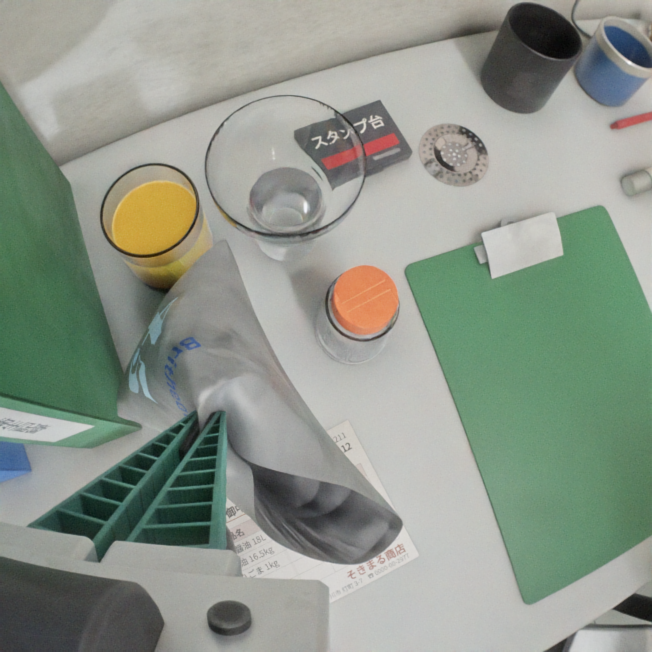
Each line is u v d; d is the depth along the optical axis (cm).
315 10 46.8
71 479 44.4
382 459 46.4
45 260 35.0
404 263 50.4
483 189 52.5
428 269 50.0
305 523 25.0
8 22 30.9
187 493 13.2
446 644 43.1
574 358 49.0
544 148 54.1
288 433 20.0
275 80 55.3
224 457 16.5
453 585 44.3
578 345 49.3
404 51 55.8
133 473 14.3
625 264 51.5
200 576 7.9
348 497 27.3
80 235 48.2
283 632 6.8
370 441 46.7
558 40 49.9
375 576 44.1
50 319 32.2
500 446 46.9
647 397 48.6
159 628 6.6
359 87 54.4
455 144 53.4
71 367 33.1
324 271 49.8
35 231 34.5
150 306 48.2
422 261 50.2
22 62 36.6
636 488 46.6
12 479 44.0
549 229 50.3
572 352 49.1
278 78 55.2
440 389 48.0
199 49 46.0
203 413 18.7
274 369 23.2
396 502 45.7
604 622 108.5
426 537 45.2
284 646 6.5
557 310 49.9
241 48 48.3
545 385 48.3
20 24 32.2
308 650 6.4
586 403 48.1
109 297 48.2
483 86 55.1
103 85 44.8
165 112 52.8
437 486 46.2
